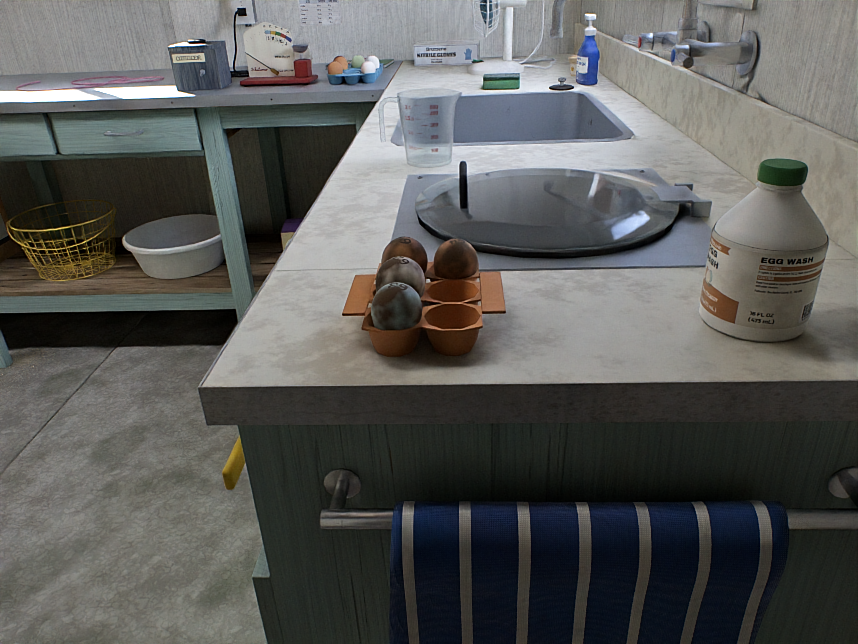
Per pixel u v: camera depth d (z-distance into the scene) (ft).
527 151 3.674
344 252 2.437
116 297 7.260
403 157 3.663
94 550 5.090
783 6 2.803
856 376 1.593
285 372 1.710
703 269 2.179
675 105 4.045
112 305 7.309
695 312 1.915
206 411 1.695
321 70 7.224
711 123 3.467
